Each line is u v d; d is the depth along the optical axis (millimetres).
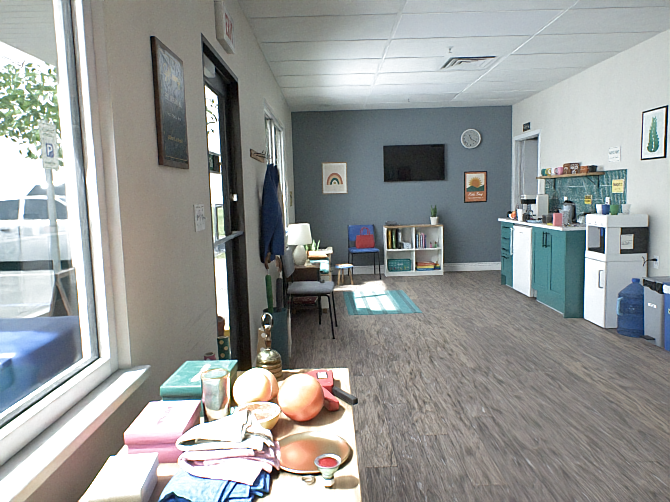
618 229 4549
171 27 1904
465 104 7680
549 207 6681
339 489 941
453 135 7961
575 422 2824
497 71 5583
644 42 4585
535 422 2838
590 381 3411
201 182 2281
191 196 2110
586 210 5715
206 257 2332
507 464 2414
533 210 6468
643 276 4597
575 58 5115
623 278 4598
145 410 1149
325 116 7917
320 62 4984
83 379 1229
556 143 6420
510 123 7947
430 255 8137
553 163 6523
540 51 4814
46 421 1068
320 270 5525
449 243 8146
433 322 5057
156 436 1041
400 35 4200
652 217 4544
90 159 1323
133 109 1509
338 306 5896
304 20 3768
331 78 5690
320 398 1205
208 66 2592
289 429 1187
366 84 6058
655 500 2106
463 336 4544
